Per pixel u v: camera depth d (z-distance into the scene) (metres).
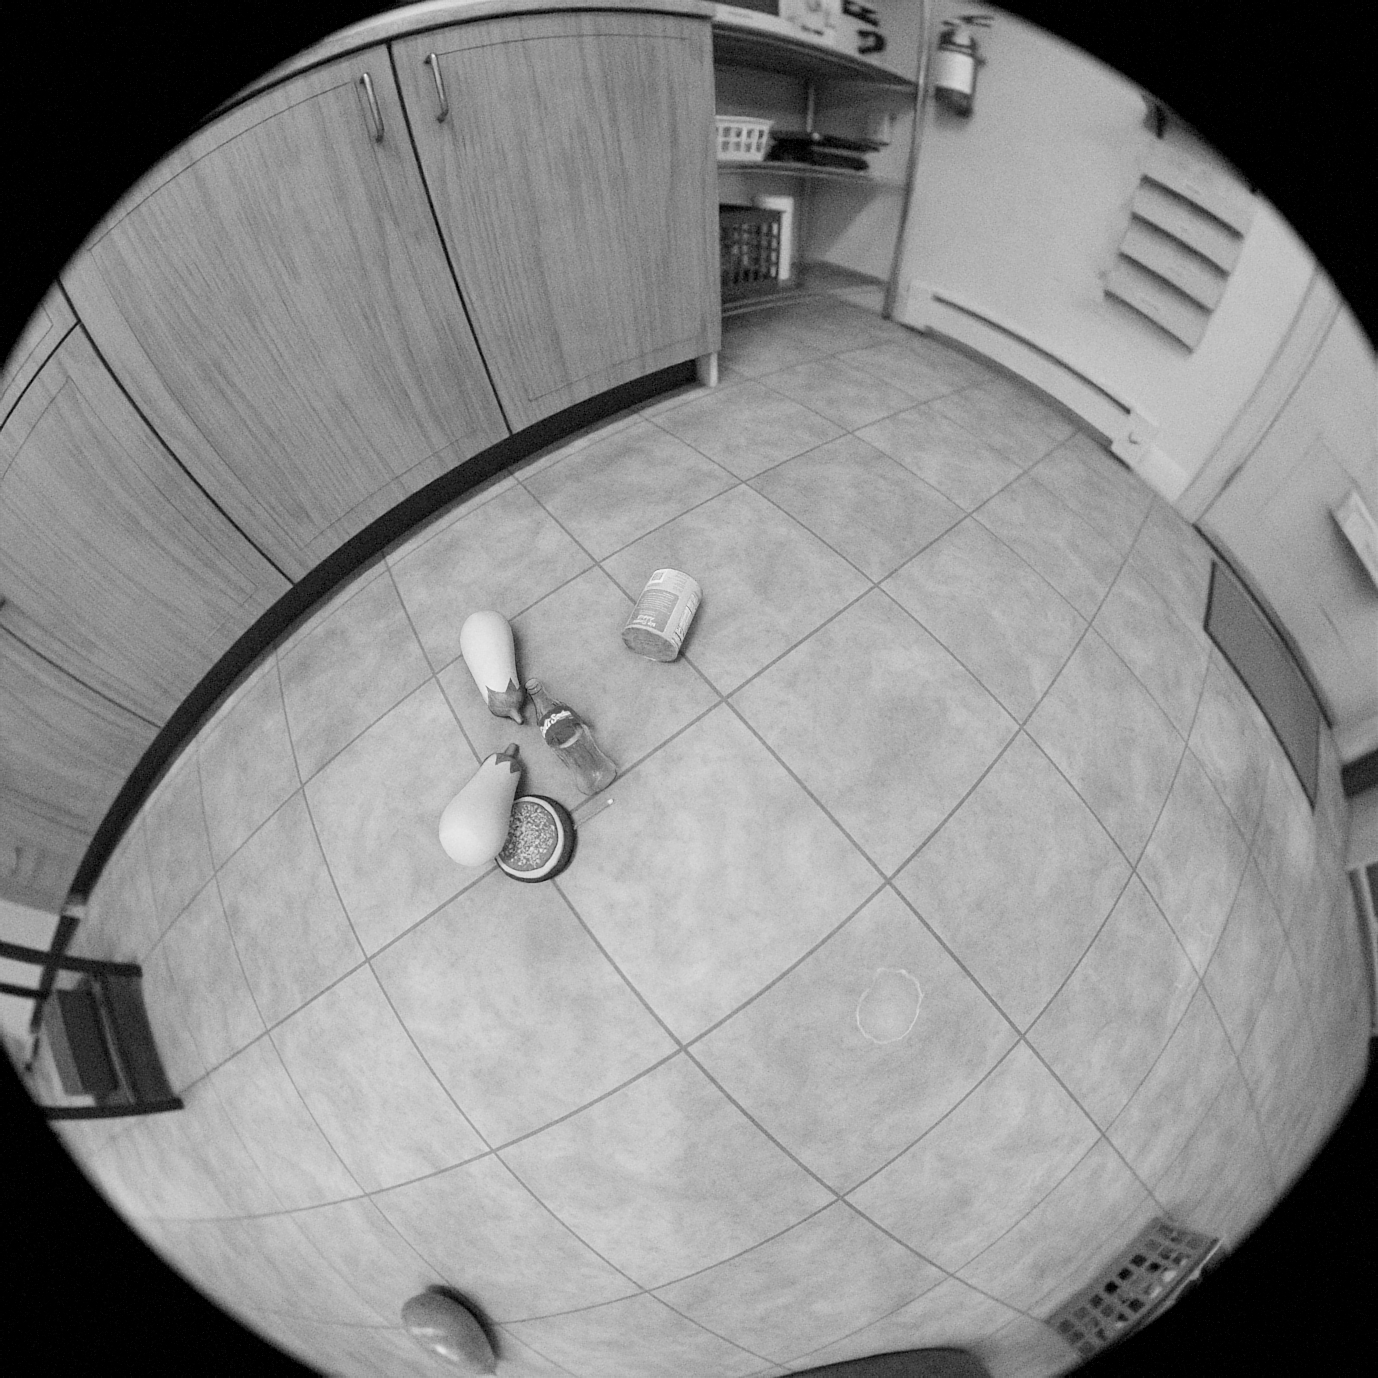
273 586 0.566
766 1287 0.255
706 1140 0.372
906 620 0.629
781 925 0.477
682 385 0.916
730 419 0.847
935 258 0.855
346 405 0.457
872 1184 0.325
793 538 0.698
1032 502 0.743
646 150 0.349
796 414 0.853
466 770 0.566
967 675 0.590
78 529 0.201
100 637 0.313
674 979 0.457
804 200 0.933
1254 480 0.482
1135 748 0.525
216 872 0.499
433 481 0.730
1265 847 0.407
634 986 0.455
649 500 0.747
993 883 0.474
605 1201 0.332
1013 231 0.593
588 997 0.450
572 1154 0.363
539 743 0.577
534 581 0.686
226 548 0.452
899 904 0.476
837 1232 0.295
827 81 0.430
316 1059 0.389
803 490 0.746
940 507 0.728
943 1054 0.394
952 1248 0.248
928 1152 0.336
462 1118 0.376
